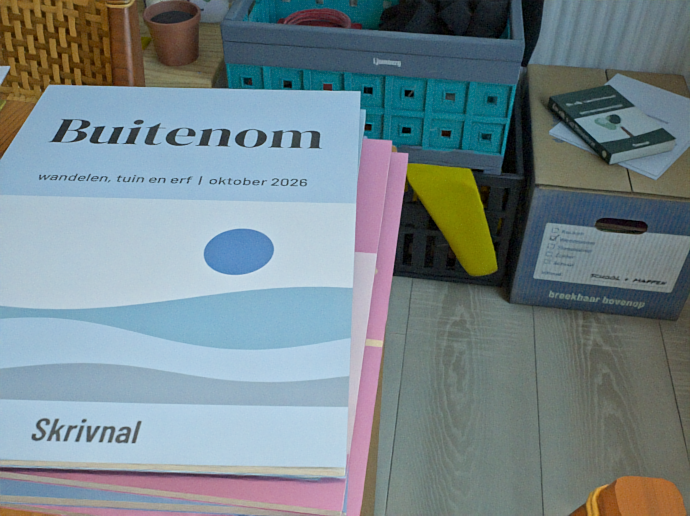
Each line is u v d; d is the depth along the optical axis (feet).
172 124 1.539
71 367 1.069
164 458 0.959
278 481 1.030
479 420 4.154
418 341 4.576
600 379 4.372
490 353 4.510
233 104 1.597
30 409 1.016
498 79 3.931
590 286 4.614
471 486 3.854
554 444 4.044
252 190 1.377
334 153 1.465
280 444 0.972
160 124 1.538
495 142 4.219
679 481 3.885
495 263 4.603
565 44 5.172
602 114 4.555
